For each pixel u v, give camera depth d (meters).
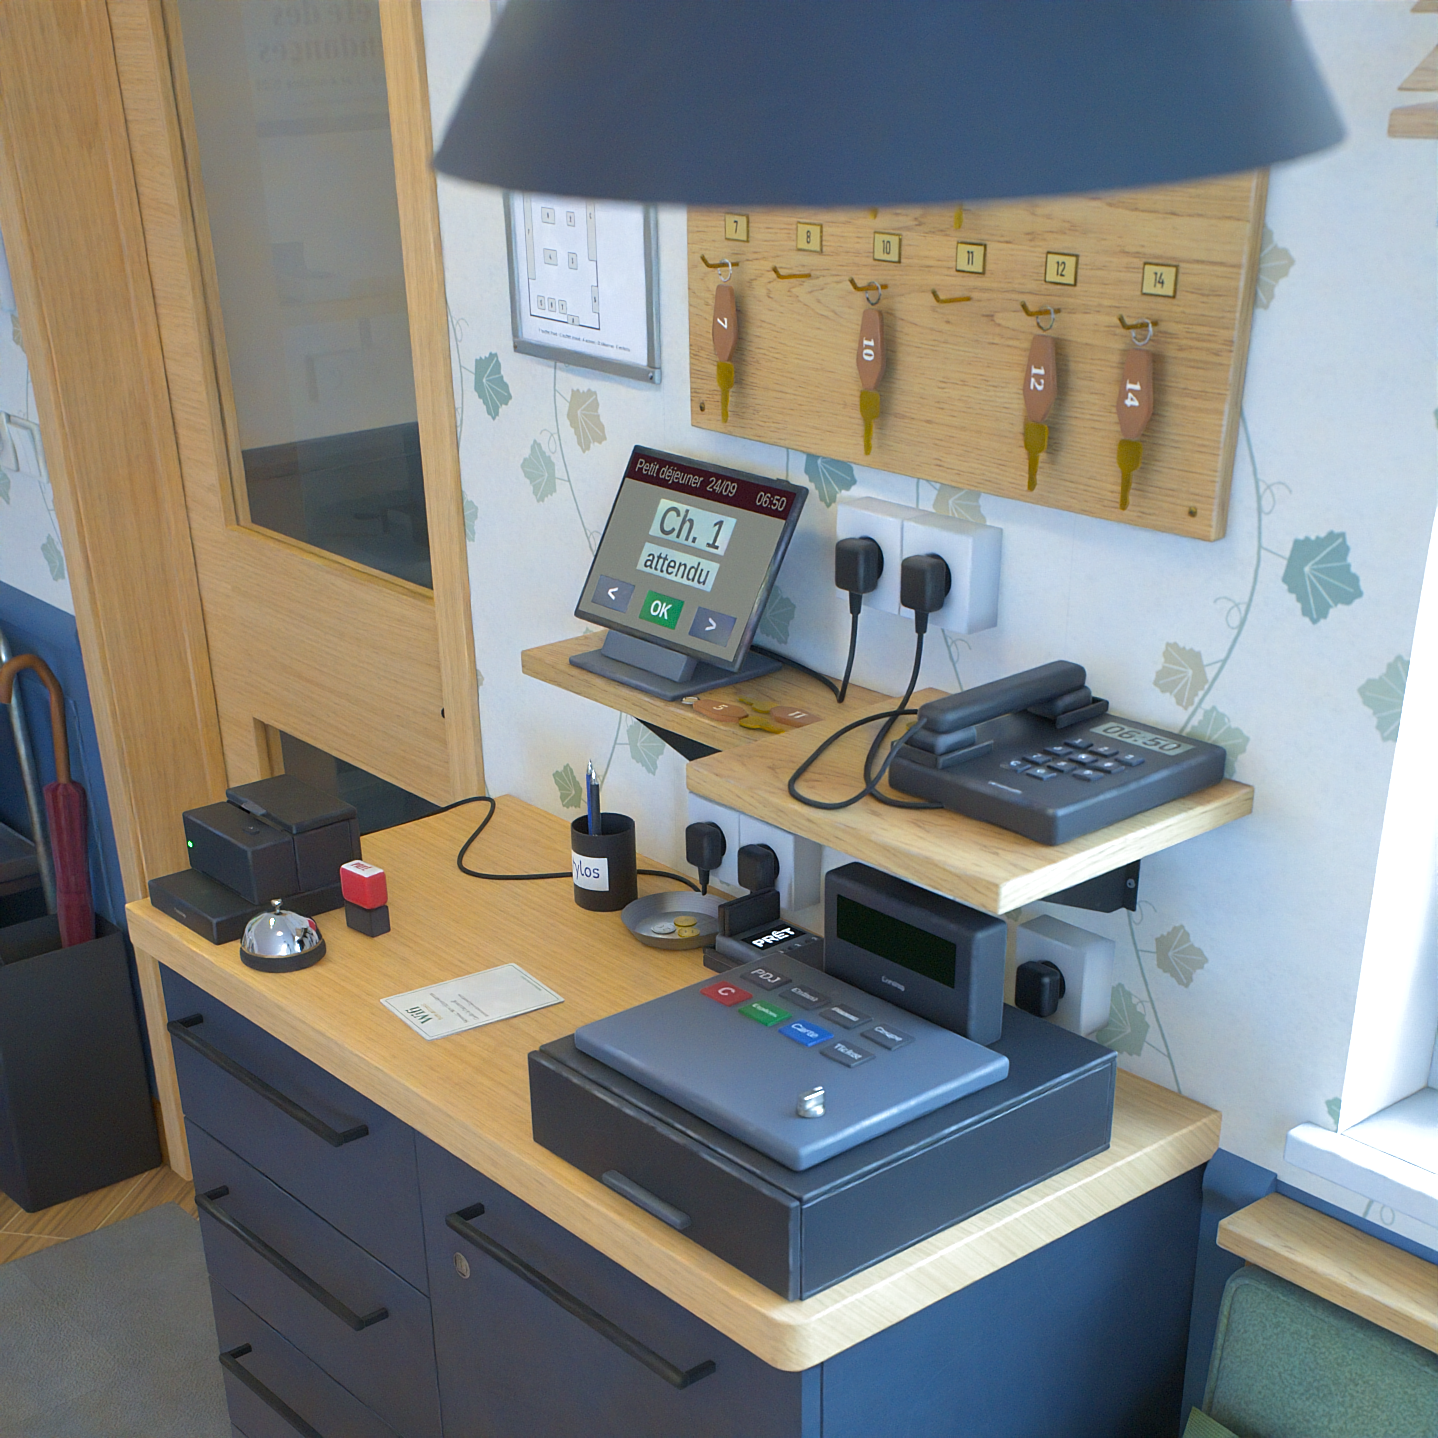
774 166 0.577
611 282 2.121
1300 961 1.741
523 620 2.431
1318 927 1.717
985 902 1.576
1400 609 1.574
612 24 0.602
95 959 3.586
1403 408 1.526
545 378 2.257
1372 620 1.594
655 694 2.017
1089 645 1.803
